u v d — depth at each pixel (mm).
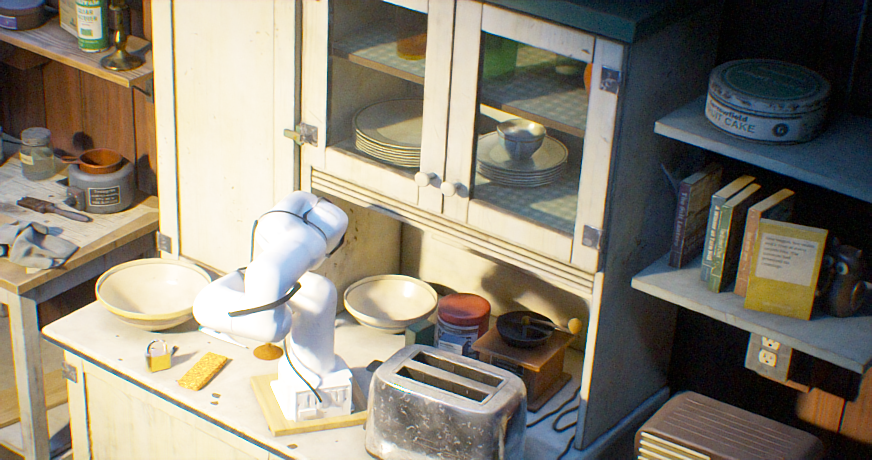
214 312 2866
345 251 3419
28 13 3814
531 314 3250
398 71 3021
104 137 4216
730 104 2671
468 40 2828
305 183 3246
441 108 2928
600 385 3046
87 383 3461
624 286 2969
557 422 3170
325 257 3069
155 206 3960
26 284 3636
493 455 2912
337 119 3228
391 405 2952
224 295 2875
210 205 3428
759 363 3085
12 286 3624
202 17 3213
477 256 3457
